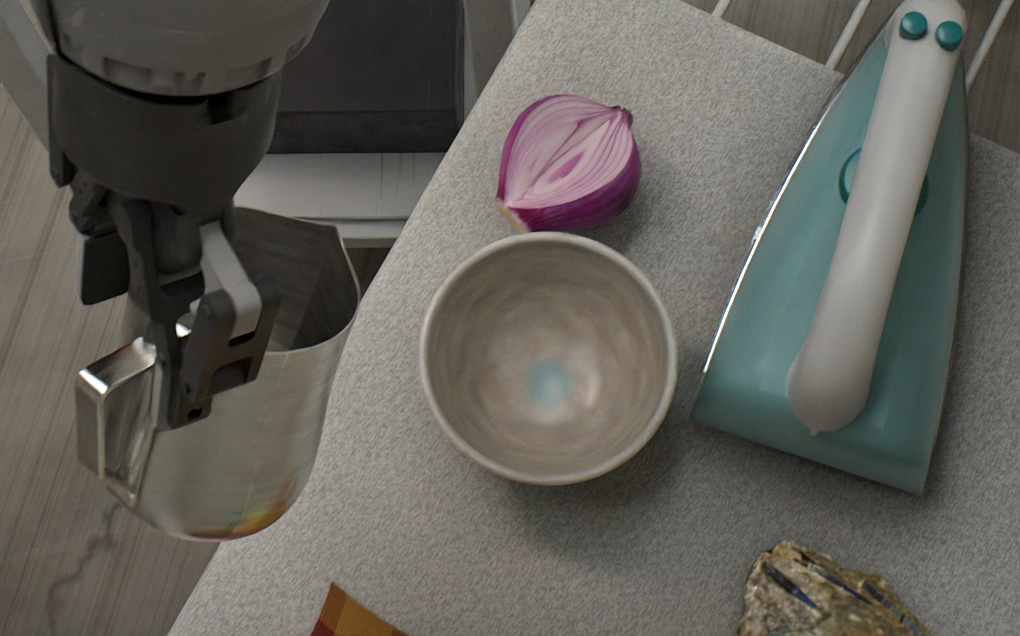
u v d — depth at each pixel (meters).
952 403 1.045
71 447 2.001
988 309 1.062
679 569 1.031
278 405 0.789
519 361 1.067
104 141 0.680
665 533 1.039
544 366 1.065
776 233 1.034
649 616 1.024
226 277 0.697
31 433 2.012
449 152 1.140
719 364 1.017
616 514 1.046
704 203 1.105
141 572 1.943
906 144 0.956
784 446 1.023
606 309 1.052
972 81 1.133
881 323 0.937
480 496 1.059
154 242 0.724
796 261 1.010
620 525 1.044
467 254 1.112
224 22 0.621
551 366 1.064
